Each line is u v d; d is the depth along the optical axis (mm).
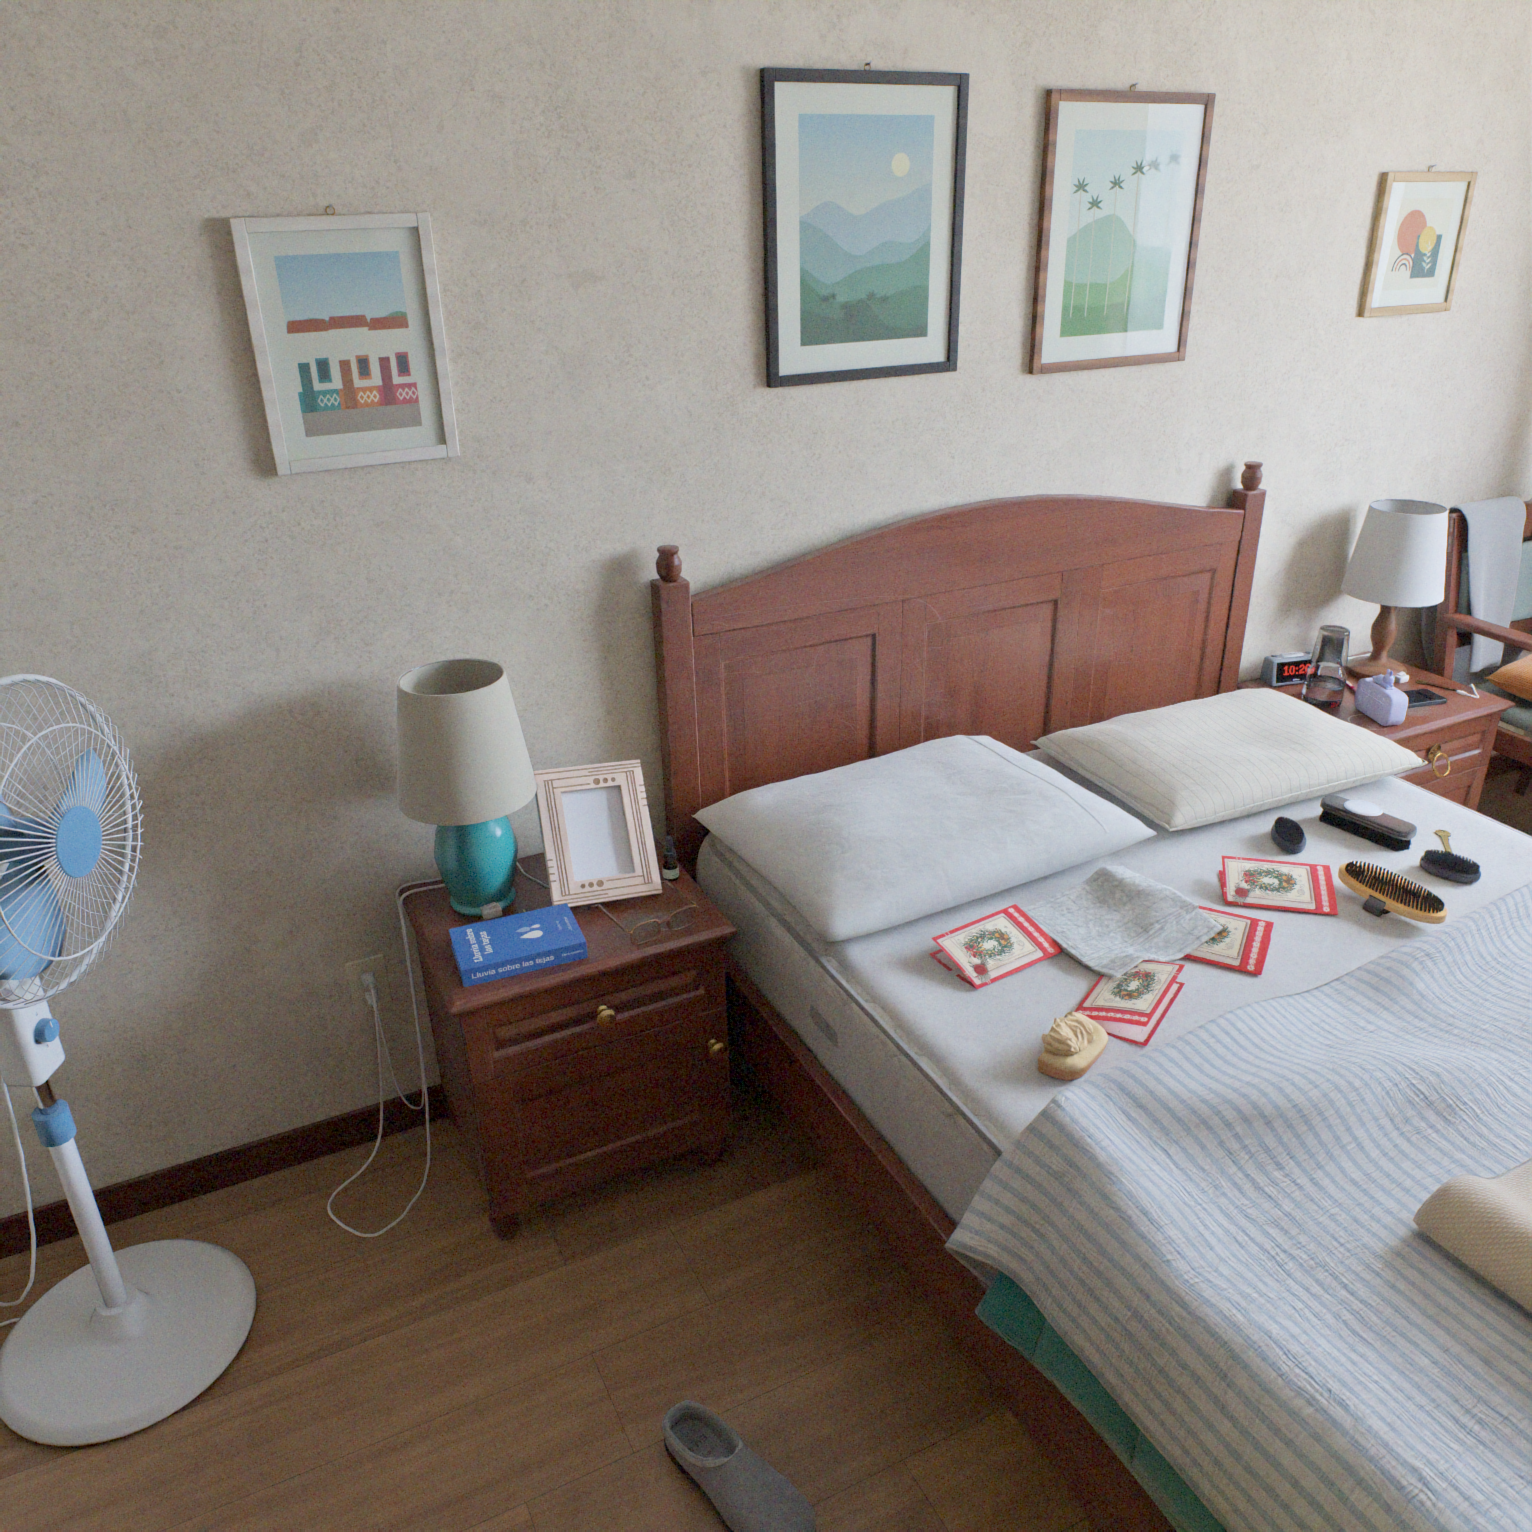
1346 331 2726
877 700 2446
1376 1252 1347
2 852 1514
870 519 2344
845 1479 1707
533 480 2018
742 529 2227
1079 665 2661
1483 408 3040
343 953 2185
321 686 1987
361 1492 1702
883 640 2396
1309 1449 1120
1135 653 2728
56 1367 1847
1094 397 2476
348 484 1888
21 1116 2028
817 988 1966
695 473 2144
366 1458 1749
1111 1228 1357
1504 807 3512
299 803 2044
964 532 2381
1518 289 2934
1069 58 2166
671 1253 2086
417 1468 1734
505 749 1934
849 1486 1698
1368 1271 1323
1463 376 2961
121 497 1752
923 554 2357
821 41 1958
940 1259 1671
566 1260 2076
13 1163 2052
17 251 1588
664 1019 2045
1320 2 2363
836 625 2332
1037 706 2655
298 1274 2058
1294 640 3044
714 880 2298
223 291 1713
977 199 2190
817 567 2259
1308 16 2362
